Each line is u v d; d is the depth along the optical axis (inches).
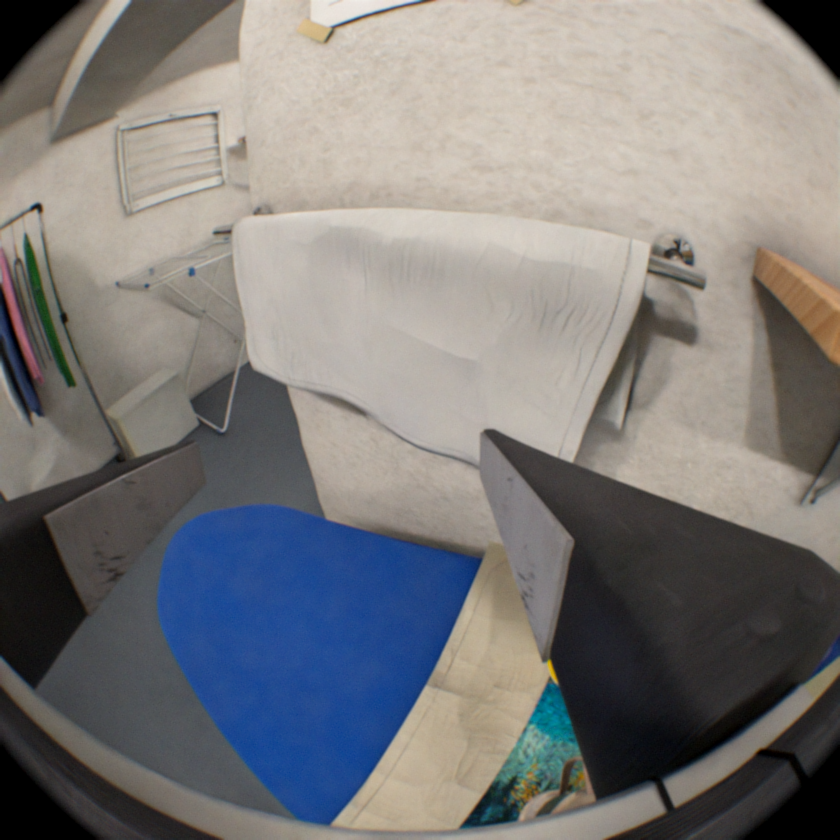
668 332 9.15
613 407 9.68
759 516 9.65
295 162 12.03
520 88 7.20
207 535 14.88
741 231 6.29
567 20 5.06
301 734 8.49
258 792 23.10
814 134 2.77
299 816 5.86
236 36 34.99
